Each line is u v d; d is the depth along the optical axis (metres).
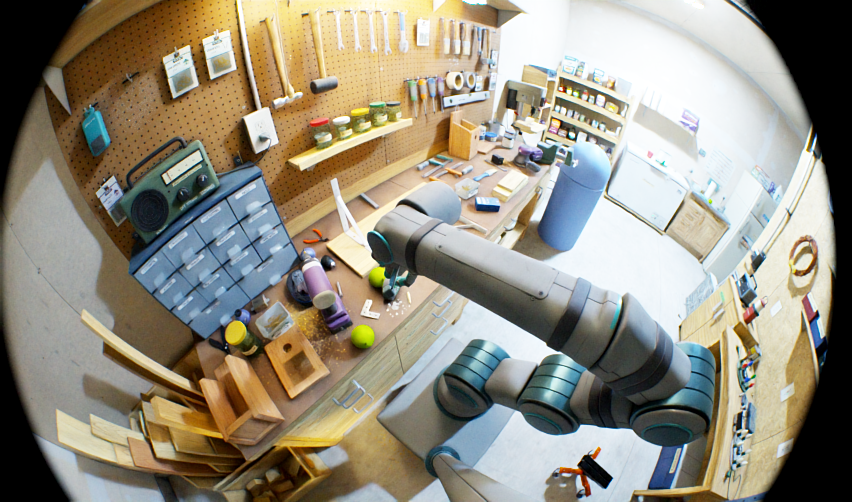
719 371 0.754
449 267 0.251
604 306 0.162
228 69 0.405
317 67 0.633
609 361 0.148
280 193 0.828
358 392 0.852
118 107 0.183
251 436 0.433
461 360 0.430
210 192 0.509
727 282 0.838
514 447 1.101
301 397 0.564
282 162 0.765
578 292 0.183
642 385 0.132
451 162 1.414
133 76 0.171
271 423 0.483
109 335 0.280
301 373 0.593
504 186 1.136
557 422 0.236
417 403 0.562
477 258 0.239
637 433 0.139
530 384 0.302
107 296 0.349
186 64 0.289
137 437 0.337
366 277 0.842
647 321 0.141
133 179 0.334
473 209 1.092
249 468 0.751
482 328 1.657
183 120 0.394
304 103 0.692
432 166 1.375
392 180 1.269
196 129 0.446
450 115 1.354
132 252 0.382
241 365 0.531
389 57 0.810
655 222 2.374
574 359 0.179
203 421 0.553
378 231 0.311
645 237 2.323
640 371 0.131
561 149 3.146
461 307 1.444
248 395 0.437
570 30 1.978
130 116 0.235
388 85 0.908
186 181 0.428
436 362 0.637
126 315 0.438
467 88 1.313
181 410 0.473
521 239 2.203
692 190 1.698
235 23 0.321
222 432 0.360
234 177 0.575
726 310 0.765
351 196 1.142
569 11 1.733
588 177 1.529
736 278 0.891
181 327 0.689
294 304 0.766
